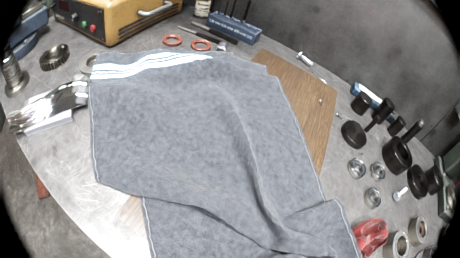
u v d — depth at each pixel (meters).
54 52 0.400
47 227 0.779
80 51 0.438
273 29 0.643
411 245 0.315
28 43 0.374
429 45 0.384
